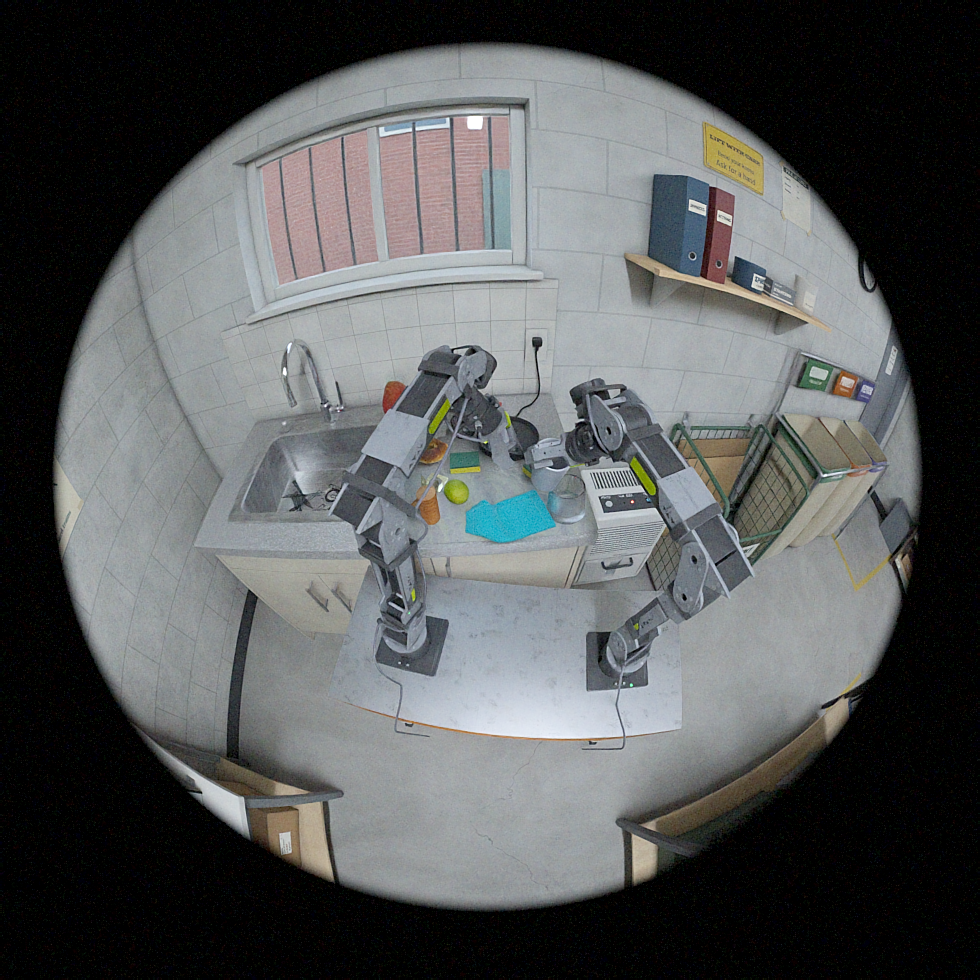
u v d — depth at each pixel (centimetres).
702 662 127.8
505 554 88.7
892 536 131.8
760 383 117.9
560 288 93.4
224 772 66.2
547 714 59.6
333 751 104.6
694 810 60.9
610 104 44.7
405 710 60.5
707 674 122.8
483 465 95.8
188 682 81.6
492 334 103.4
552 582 103.0
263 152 48.5
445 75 38.2
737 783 63.2
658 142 52.7
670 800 79.7
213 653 106.7
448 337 103.1
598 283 91.9
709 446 138.4
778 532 117.1
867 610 110.3
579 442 55.7
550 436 103.7
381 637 71.3
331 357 103.3
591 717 58.1
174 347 85.5
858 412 127.5
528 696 62.9
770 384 117.9
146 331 73.4
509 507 83.4
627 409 45.0
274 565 89.6
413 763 105.1
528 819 84.9
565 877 56.9
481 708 61.3
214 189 48.1
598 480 135.3
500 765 105.2
